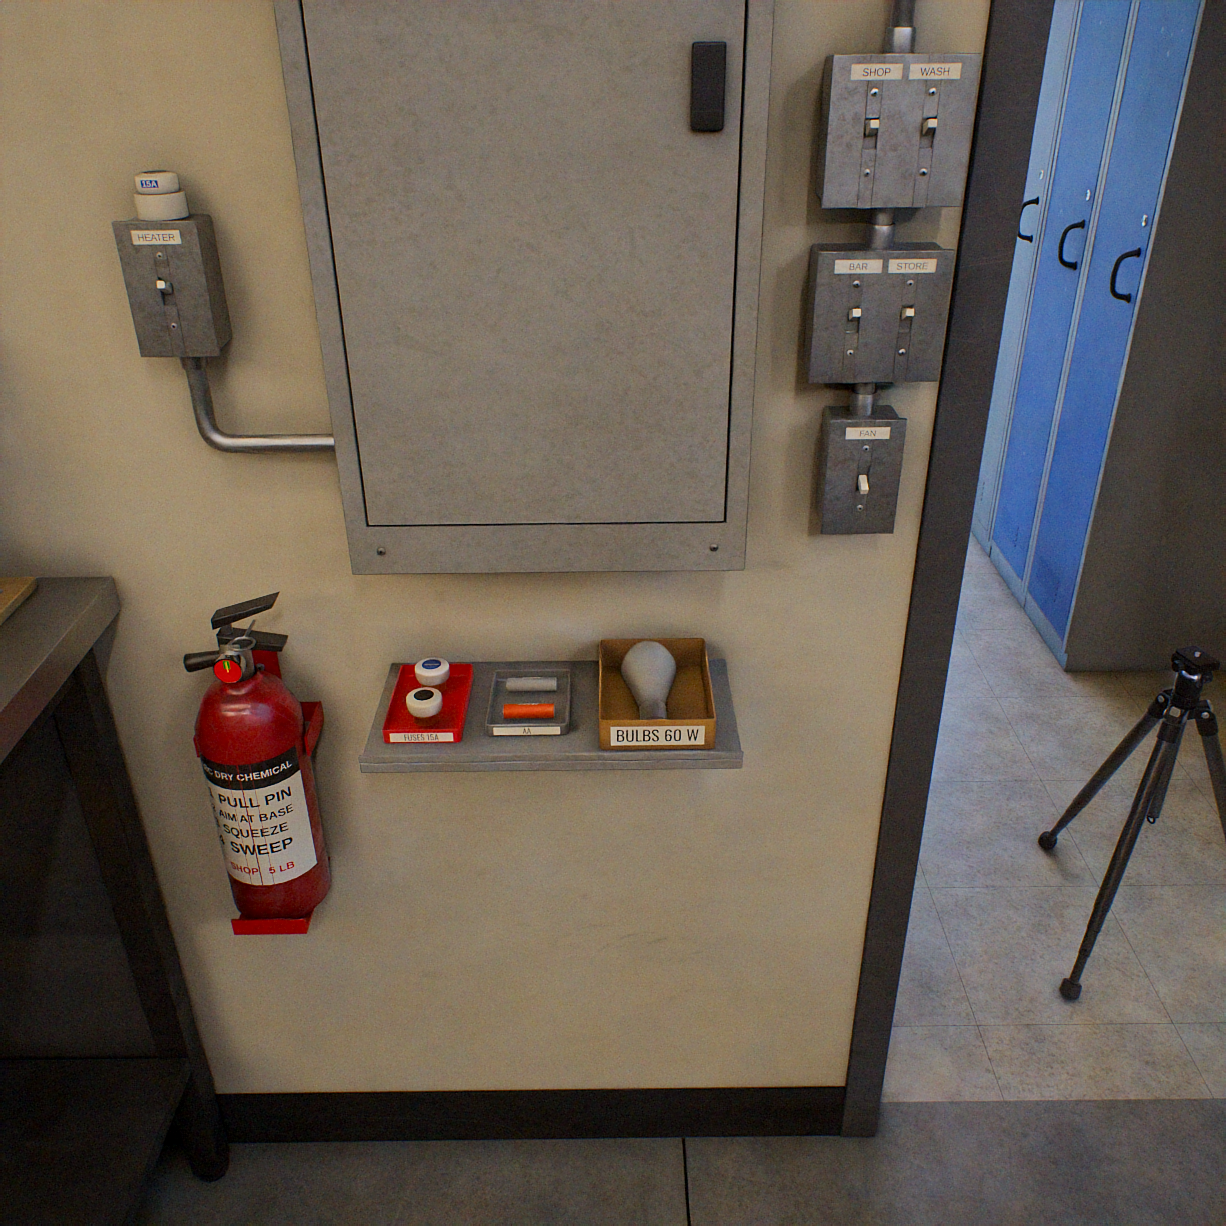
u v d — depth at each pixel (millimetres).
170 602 1175
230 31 918
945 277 967
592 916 1394
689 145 865
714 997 1464
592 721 1112
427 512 1013
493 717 1116
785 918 1398
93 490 1113
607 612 1185
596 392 960
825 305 978
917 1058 1708
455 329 933
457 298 920
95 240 998
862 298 975
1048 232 2693
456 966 1434
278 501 1120
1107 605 2564
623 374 952
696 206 887
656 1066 1528
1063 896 2005
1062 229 2609
